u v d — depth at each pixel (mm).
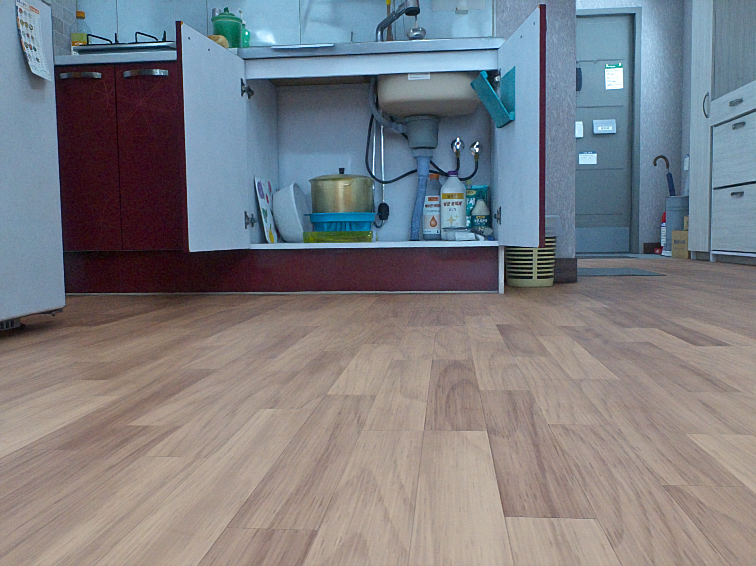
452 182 2619
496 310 1836
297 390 927
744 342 1264
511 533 478
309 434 722
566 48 2738
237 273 2454
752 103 3758
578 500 535
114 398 896
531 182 1918
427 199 2703
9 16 1428
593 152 6006
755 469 598
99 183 2421
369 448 672
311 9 2826
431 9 2778
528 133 1937
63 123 2418
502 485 569
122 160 2407
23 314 1469
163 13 2888
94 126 2408
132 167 2405
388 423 759
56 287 1609
